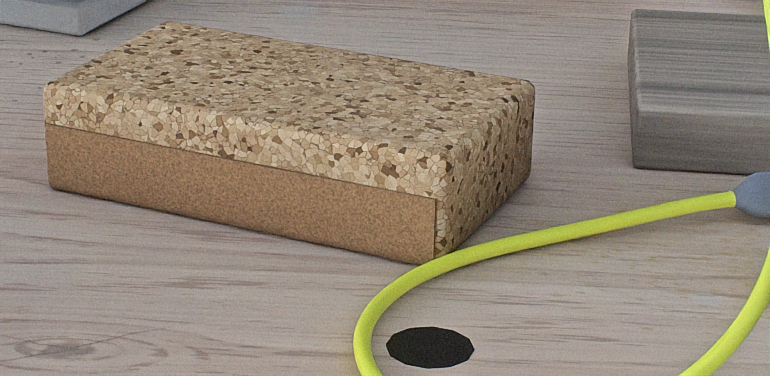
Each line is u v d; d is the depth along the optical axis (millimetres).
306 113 436
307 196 429
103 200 457
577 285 418
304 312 402
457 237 427
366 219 425
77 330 392
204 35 490
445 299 410
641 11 557
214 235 439
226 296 409
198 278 417
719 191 472
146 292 410
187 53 476
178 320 397
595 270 426
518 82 461
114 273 418
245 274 419
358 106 442
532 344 390
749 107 480
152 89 449
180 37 488
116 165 450
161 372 375
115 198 454
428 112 439
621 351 389
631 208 461
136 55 473
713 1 632
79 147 453
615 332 397
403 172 417
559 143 502
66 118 452
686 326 400
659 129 480
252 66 467
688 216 457
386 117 435
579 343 391
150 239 436
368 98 447
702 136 479
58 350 383
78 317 397
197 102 441
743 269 428
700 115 477
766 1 374
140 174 448
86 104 448
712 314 406
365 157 420
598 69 561
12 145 491
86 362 378
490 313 404
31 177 470
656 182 477
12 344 385
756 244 442
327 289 413
